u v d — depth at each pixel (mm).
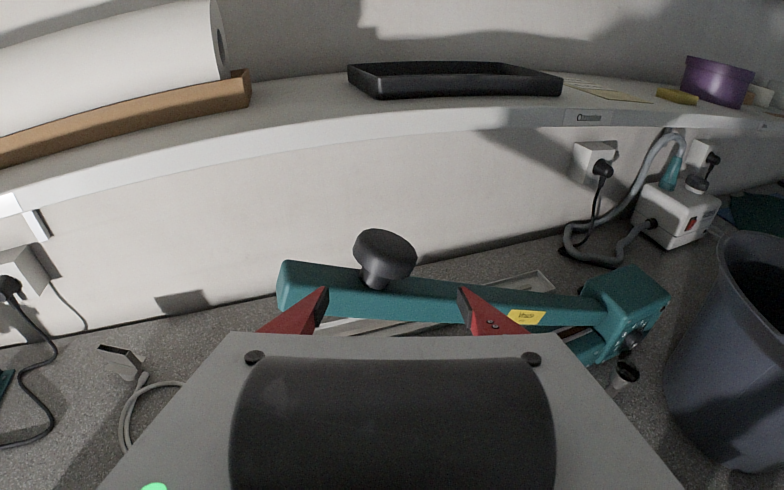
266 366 62
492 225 691
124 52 210
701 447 329
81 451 348
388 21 407
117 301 523
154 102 242
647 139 686
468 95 282
